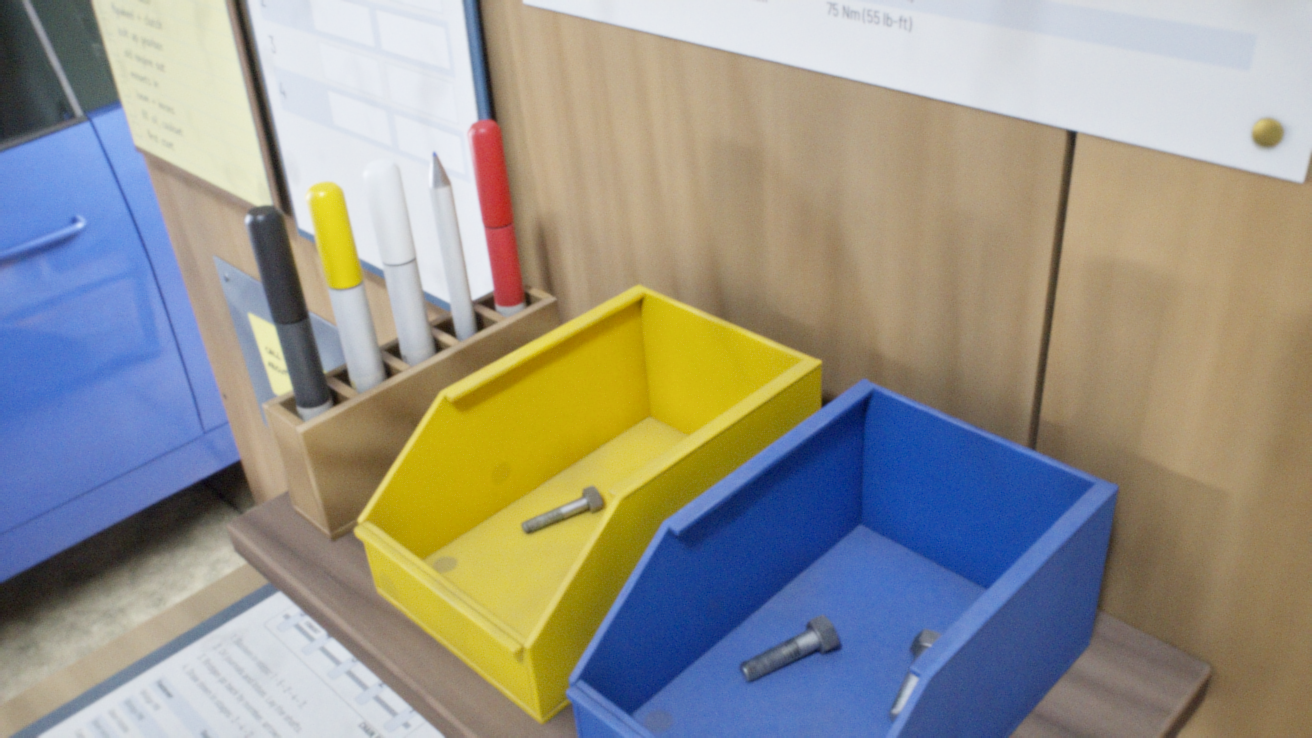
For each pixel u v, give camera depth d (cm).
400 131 64.4
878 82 41.7
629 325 53.7
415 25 59.2
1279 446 36.9
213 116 81.0
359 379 50.8
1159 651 43.0
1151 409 39.6
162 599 263.9
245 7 73.5
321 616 48.5
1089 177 37.5
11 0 228.3
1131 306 38.5
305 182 75.0
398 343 53.6
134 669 86.8
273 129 78.2
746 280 51.3
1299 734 41.1
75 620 260.0
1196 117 34.2
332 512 50.7
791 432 43.2
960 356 44.6
